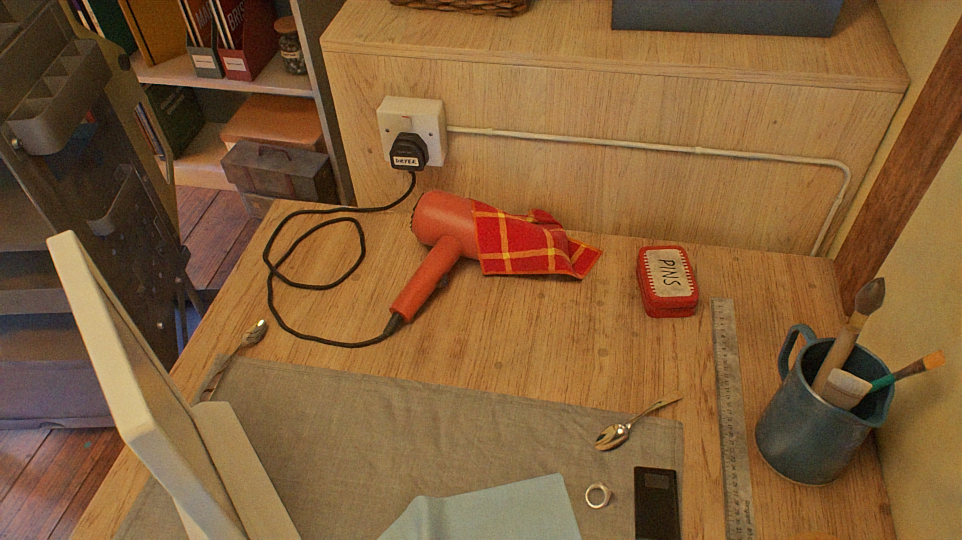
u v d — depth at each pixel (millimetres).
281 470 741
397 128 910
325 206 1042
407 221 1013
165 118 2301
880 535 674
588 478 724
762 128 848
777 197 920
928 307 673
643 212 984
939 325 648
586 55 826
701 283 911
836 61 799
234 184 2393
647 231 1010
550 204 1007
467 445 755
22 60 1099
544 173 966
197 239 2252
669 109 853
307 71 2086
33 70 1125
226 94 2435
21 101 1085
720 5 825
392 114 894
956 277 628
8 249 1190
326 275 942
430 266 885
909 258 725
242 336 872
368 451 754
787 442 685
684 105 845
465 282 925
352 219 1012
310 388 813
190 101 2429
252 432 775
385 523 693
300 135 2206
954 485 591
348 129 976
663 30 859
